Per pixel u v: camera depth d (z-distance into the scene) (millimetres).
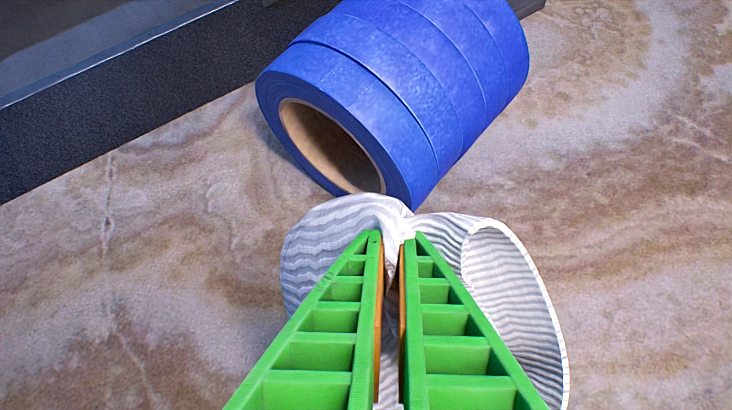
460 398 89
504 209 389
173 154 426
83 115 1588
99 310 366
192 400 334
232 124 438
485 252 151
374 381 111
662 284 356
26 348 355
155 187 412
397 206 153
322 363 102
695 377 327
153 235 392
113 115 1582
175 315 362
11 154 1529
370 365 94
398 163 301
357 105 291
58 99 1623
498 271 151
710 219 378
